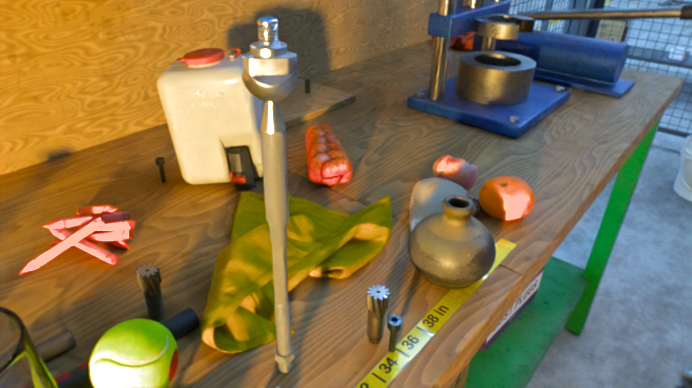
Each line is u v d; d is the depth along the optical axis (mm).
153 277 458
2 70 692
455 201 530
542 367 1516
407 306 511
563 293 1477
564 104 1056
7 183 717
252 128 664
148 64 856
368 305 443
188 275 547
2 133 718
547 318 1385
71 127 792
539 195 715
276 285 386
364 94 1088
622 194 1376
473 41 1285
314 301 514
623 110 1030
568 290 1489
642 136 973
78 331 472
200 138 671
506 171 779
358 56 1302
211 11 916
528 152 842
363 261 556
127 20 802
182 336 469
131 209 662
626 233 2159
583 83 1148
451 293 529
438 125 940
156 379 380
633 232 2167
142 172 754
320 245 572
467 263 503
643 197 2436
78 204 671
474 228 520
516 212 631
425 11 1478
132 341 379
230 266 510
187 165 692
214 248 590
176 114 654
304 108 966
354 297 521
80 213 632
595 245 1482
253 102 656
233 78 629
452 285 523
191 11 885
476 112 934
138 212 656
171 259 571
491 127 910
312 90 1062
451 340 471
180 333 460
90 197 687
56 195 690
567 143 878
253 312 484
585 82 1155
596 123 964
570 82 1154
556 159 820
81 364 414
